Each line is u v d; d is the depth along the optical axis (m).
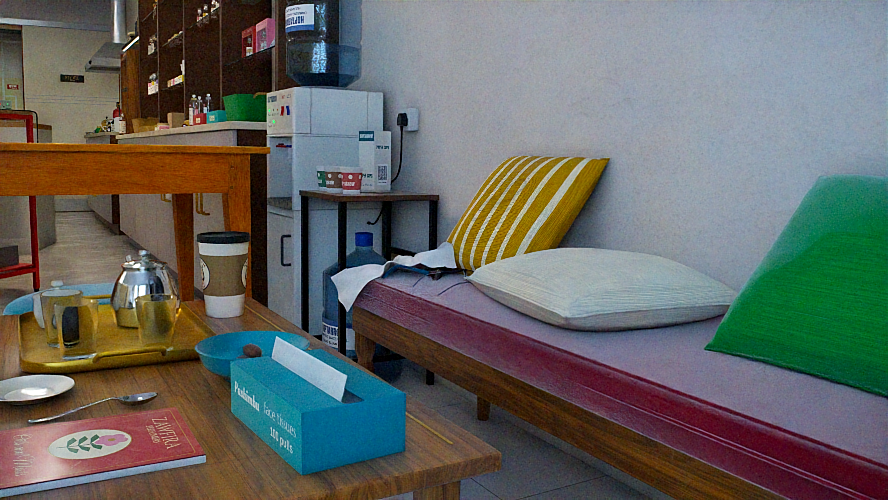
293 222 2.494
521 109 1.976
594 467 1.777
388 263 1.758
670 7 1.516
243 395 0.795
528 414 1.250
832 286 0.994
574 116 1.793
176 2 5.157
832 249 1.030
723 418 0.887
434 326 1.482
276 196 2.732
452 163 2.295
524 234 1.644
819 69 1.240
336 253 2.578
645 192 1.604
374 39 2.735
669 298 1.231
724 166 1.421
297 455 0.678
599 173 1.680
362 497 0.663
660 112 1.555
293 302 2.535
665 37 1.532
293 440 0.684
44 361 0.998
